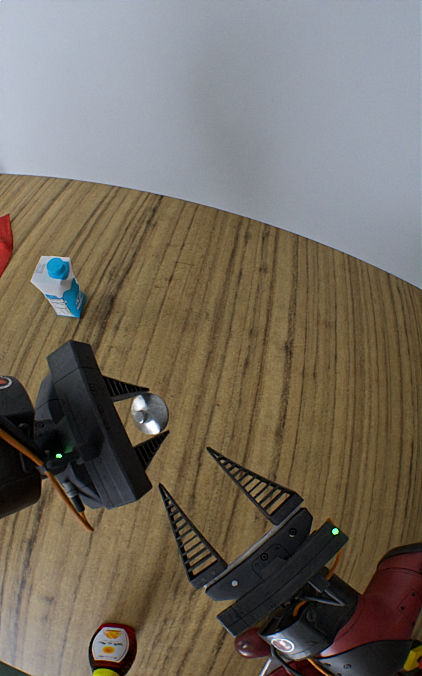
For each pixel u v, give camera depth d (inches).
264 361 20.73
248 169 22.04
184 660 9.51
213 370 19.88
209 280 23.20
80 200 25.61
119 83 16.08
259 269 24.54
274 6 8.41
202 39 11.96
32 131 20.89
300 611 5.22
